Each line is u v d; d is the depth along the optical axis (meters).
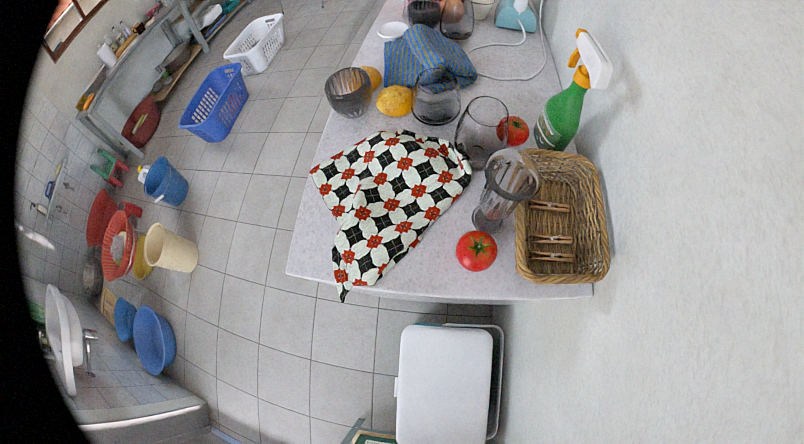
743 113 0.132
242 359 0.862
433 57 0.469
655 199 0.267
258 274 1.052
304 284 1.067
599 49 0.286
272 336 0.943
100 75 0.531
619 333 0.293
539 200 0.432
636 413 0.203
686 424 0.126
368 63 0.547
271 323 0.967
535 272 0.380
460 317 1.078
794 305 0.066
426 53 0.478
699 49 0.173
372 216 0.386
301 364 0.912
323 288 1.071
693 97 0.196
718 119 0.165
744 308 0.117
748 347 0.099
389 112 0.468
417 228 0.380
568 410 0.355
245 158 1.299
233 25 1.986
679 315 0.196
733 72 0.135
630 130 0.321
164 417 0.368
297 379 0.878
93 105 0.533
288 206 1.209
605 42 0.367
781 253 0.091
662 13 0.216
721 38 0.138
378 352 0.984
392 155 0.416
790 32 0.056
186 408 0.531
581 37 0.302
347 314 1.038
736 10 0.106
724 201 0.161
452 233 0.404
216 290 0.976
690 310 0.183
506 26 0.630
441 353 0.703
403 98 0.464
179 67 1.494
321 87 1.550
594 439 0.254
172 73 1.468
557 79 0.573
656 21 0.232
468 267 0.351
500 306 0.977
